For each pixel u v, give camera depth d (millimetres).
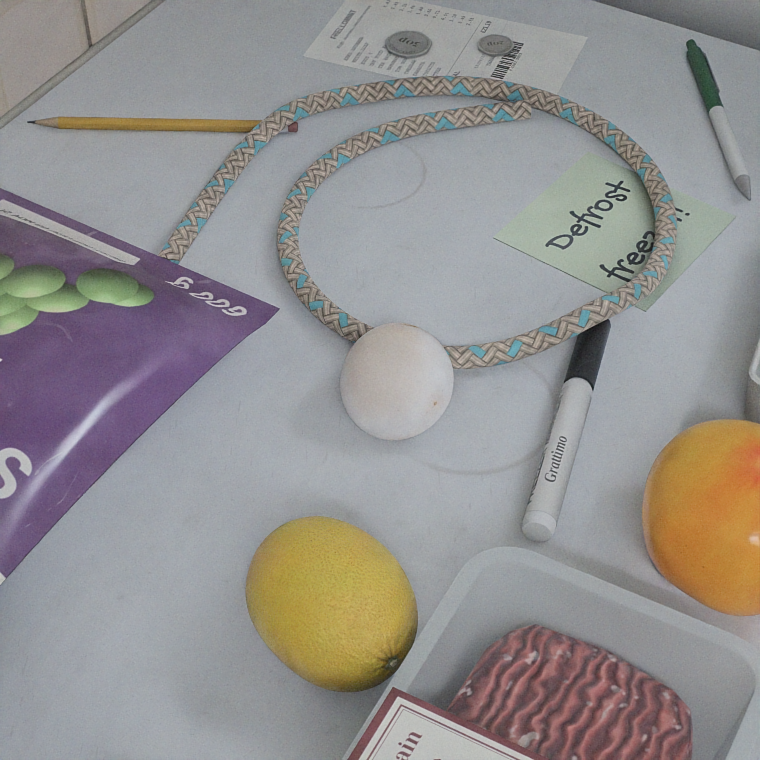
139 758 557
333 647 536
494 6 914
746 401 664
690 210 776
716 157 808
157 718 569
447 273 744
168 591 610
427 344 650
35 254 694
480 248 757
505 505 640
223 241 762
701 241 759
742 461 575
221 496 645
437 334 714
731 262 748
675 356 702
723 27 900
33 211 747
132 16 903
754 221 770
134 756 557
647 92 850
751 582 565
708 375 693
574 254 752
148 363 650
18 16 814
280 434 670
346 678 542
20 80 835
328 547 552
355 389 651
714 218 771
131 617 601
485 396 685
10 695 576
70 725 567
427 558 621
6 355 637
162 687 578
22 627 598
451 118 818
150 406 646
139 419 641
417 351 646
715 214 774
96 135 825
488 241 761
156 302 677
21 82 837
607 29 896
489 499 643
